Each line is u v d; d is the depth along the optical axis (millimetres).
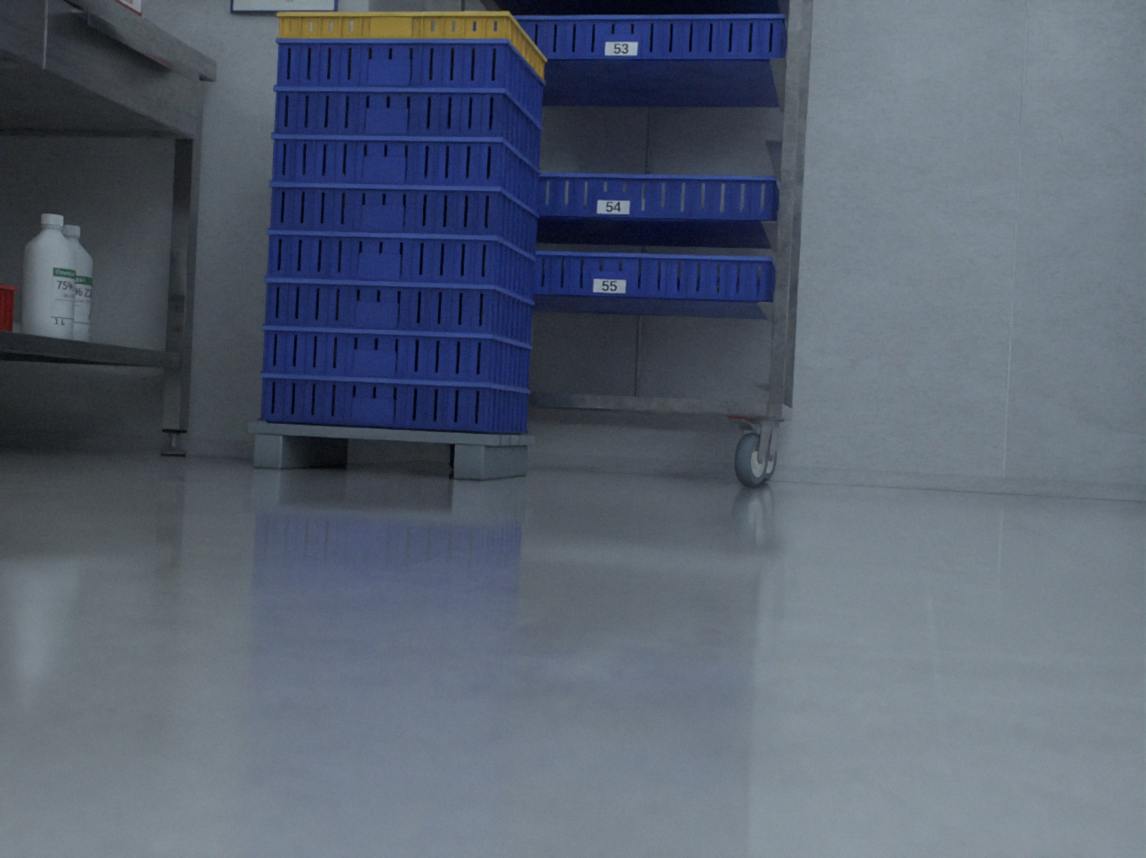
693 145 3184
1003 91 3064
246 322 2949
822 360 3127
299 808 356
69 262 2630
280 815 349
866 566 1115
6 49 2223
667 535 1338
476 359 2400
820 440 3126
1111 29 3025
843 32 3126
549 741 444
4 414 3047
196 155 2879
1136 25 3016
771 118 3153
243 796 364
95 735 424
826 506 2067
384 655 588
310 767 397
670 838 345
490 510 1585
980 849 350
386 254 2426
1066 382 3034
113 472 2039
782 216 2650
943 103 3086
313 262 2454
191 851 318
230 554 967
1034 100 3052
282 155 2466
